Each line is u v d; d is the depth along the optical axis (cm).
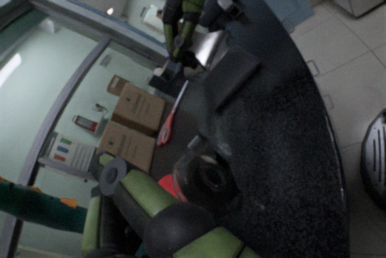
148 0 449.3
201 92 33.5
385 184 31.3
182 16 16.2
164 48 86.3
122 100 46.8
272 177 13.1
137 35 76.8
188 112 35.4
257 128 17.0
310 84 12.5
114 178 5.1
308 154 10.9
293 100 13.9
